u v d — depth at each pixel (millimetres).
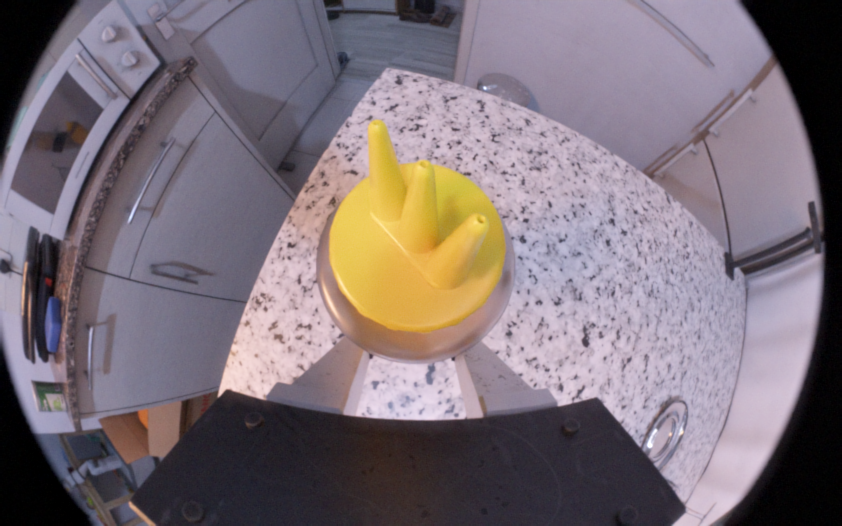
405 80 366
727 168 368
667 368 234
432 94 356
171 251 457
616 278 276
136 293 360
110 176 216
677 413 205
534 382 247
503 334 264
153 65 250
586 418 57
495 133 334
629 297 268
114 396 257
